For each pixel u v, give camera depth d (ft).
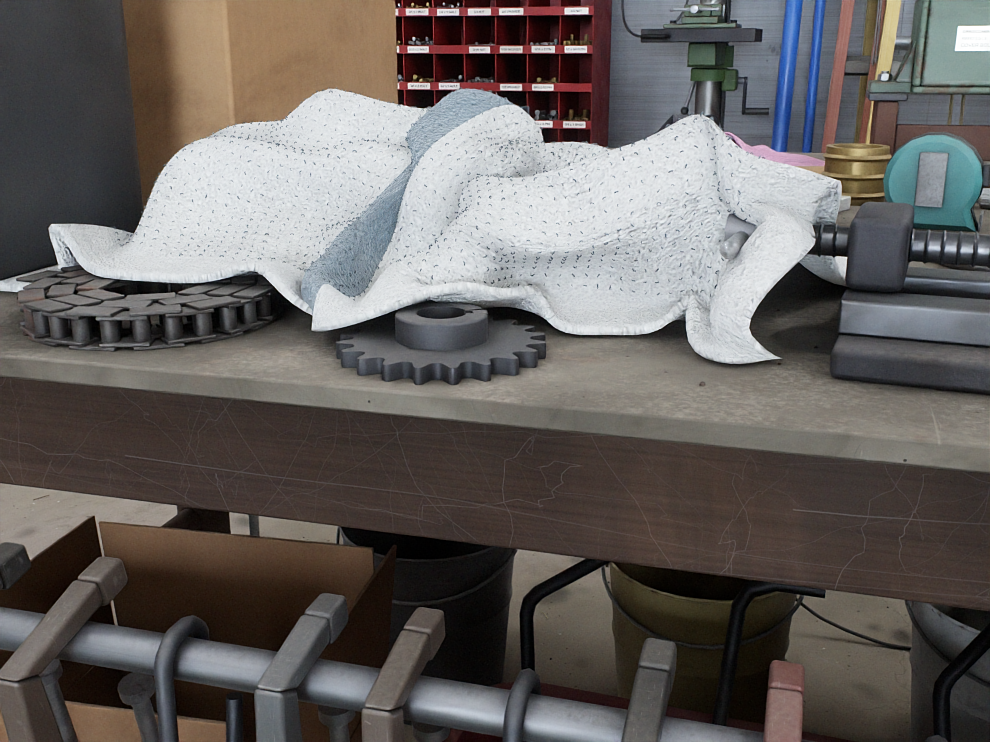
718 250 1.942
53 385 2.144
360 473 2.002
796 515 1.789
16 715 1.781
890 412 1.555
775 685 1.632
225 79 2.985
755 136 12.021
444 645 5.017
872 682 5.533
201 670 1.824
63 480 2.204
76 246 2.162
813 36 11.123
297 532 7.220
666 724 1.631
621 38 12.131
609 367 1.771
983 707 4.343
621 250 1.943
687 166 1.929
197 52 2.990
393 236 2.281
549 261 2.001
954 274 1.928
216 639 3.779
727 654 3.230
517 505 1.929
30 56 2.402
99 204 2.681
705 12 9.742
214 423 2.062
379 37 3.817
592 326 1.942
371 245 2.228
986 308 1.684
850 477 1.745
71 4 2.527
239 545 3.598
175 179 2.345
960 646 4.339
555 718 1.663
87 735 2.697
